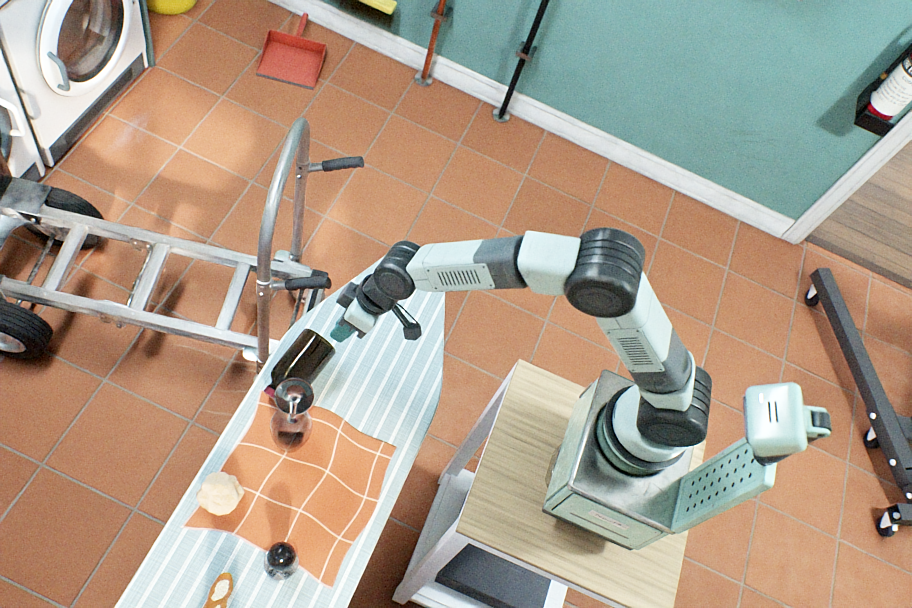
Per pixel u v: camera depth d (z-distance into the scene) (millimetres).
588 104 3200
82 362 2460
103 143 2873
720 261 3209
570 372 2807
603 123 3247
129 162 2856
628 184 3313
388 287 1219
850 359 2949
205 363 2542
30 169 2645
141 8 2845
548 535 1573
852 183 2992
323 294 2654
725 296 3124
